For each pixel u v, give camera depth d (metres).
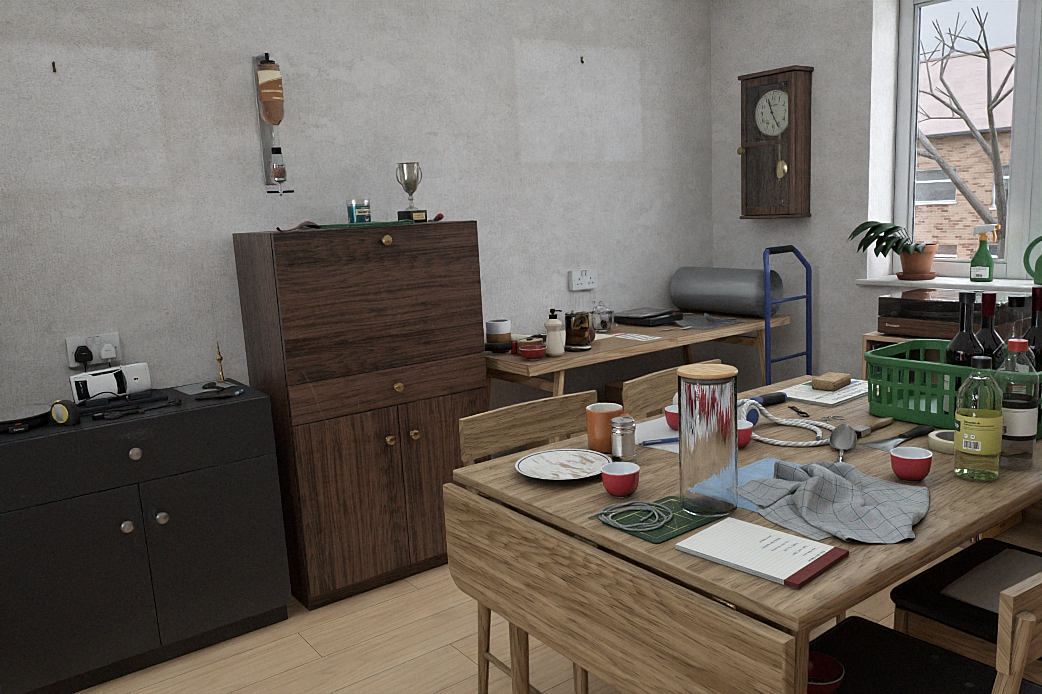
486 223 3.398
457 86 3.245
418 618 2.654
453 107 3.244
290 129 2.868
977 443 1.495
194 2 2.637
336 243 2.597
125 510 2.308
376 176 3.081
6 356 2.438
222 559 2.488
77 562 2.249
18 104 2.386
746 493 1.508
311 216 2.948
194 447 2.401
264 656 2.472
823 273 3.754
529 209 3.522
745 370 4.195
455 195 3.295
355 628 2.611
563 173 3.610
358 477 2.736
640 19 3.776
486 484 1.641
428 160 3.205
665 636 1.238
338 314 2.628
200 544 2.444
